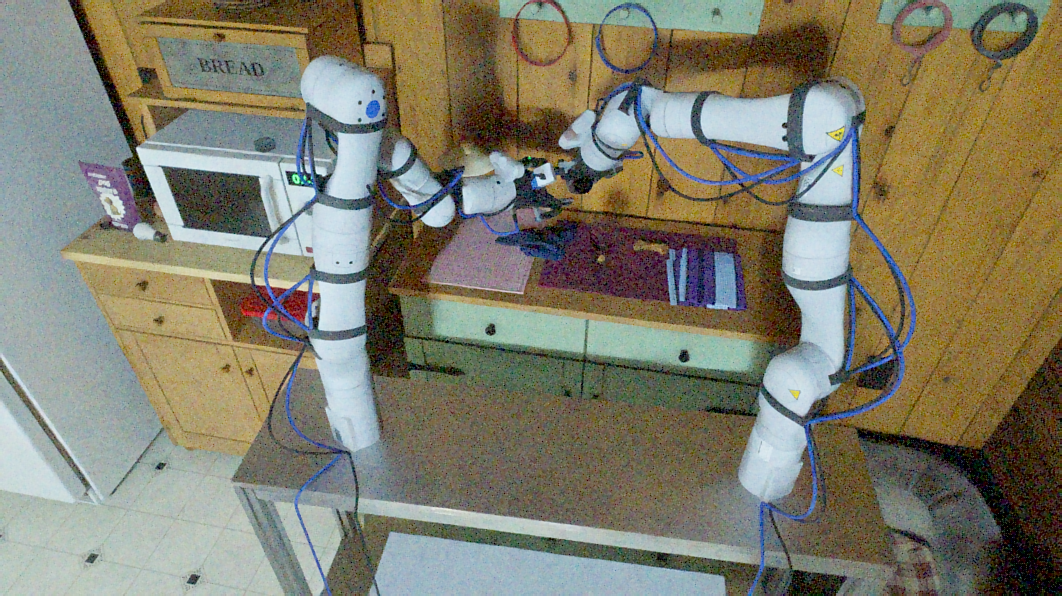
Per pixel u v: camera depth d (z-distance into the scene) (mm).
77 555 1973
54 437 1870
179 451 2267
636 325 1526
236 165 1524
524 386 1758
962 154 1584
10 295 1666
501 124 1768
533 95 1699
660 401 1694
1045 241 1680
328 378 1188
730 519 1191
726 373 1583
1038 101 1478
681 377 1619
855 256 1812
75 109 1786
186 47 1455
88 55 1805
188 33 1429
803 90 857
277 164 1501
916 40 1449
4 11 1559
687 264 1655
